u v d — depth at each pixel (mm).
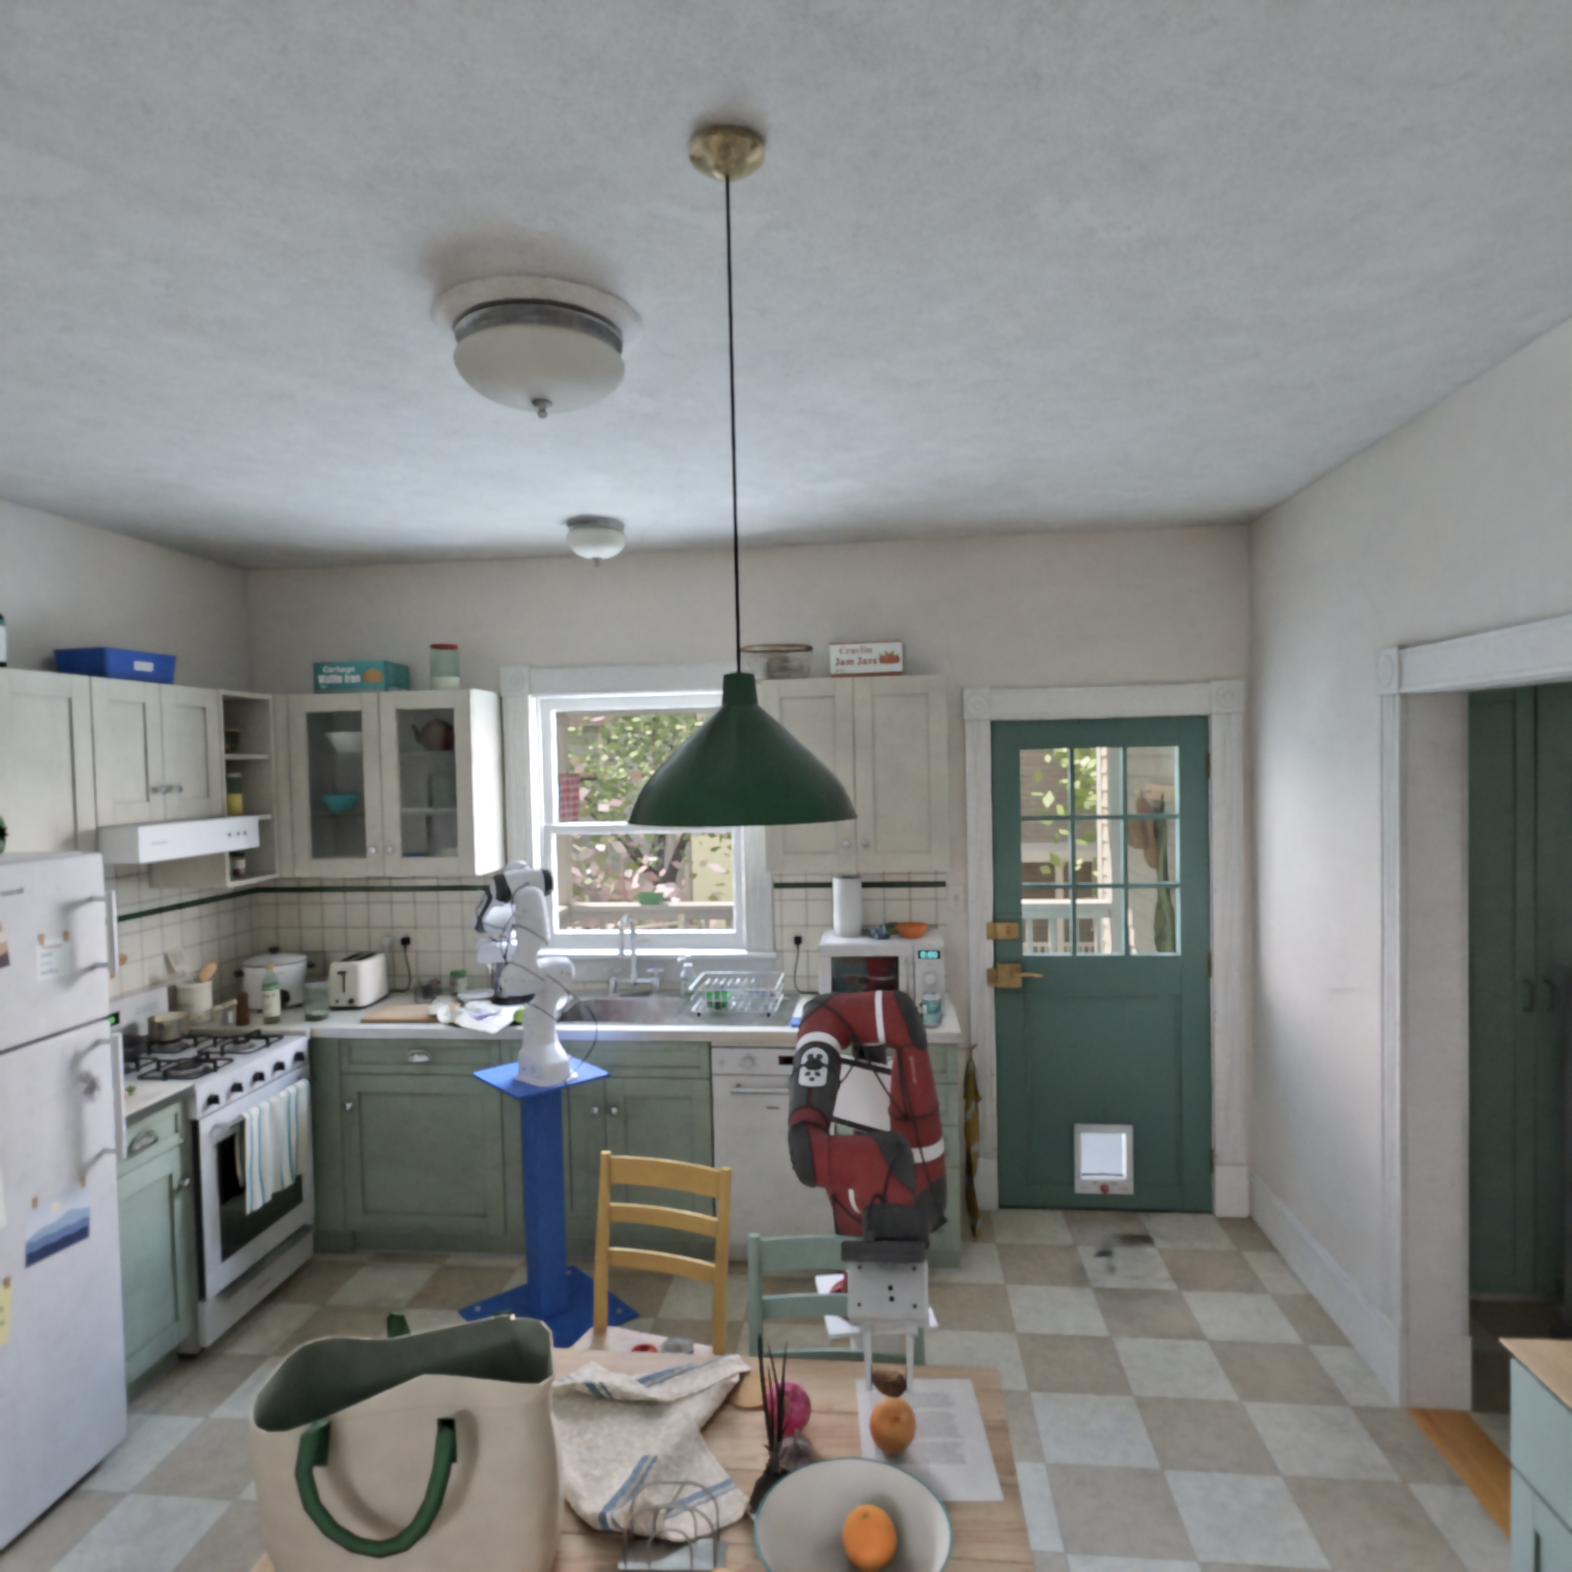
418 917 4346
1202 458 3031
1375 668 2875
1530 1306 3314
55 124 1359
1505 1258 3331
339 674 4058
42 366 2160
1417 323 2097
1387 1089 2867
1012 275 1848
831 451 2881
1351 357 2272
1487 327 2125
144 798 3350
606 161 1470
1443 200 1626
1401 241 1755
